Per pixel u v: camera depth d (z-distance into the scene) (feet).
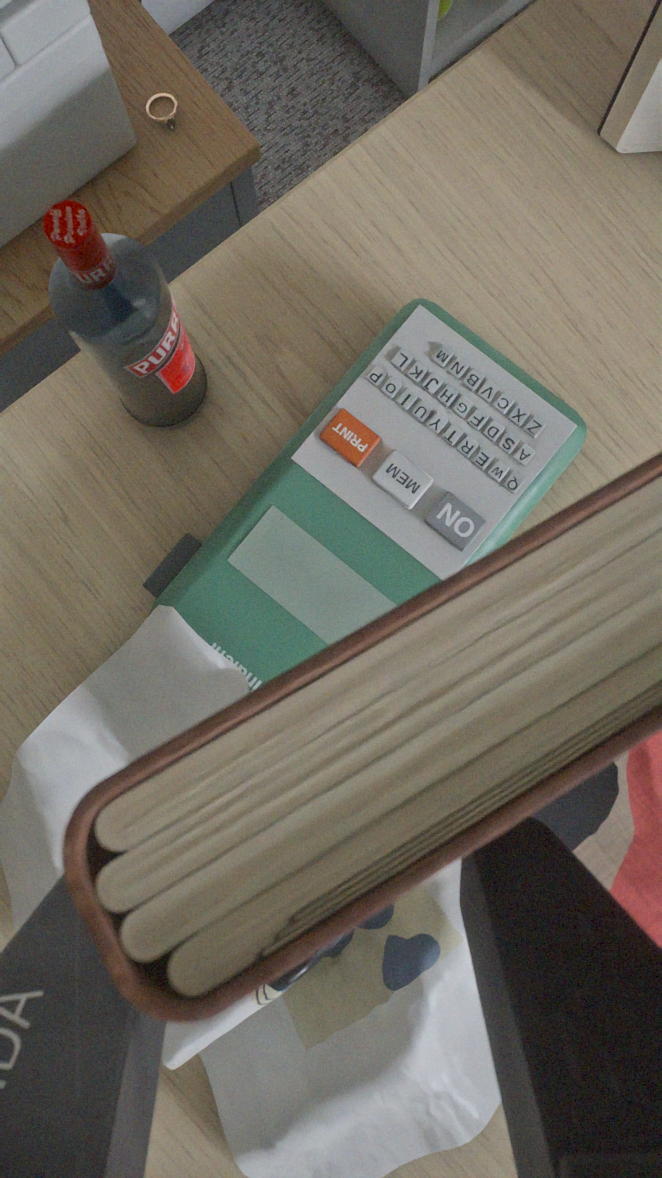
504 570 0.368
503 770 0.346
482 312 1.386
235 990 0.316
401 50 3.784
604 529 0.373
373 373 1.256
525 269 1.391
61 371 1.395
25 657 1.347
